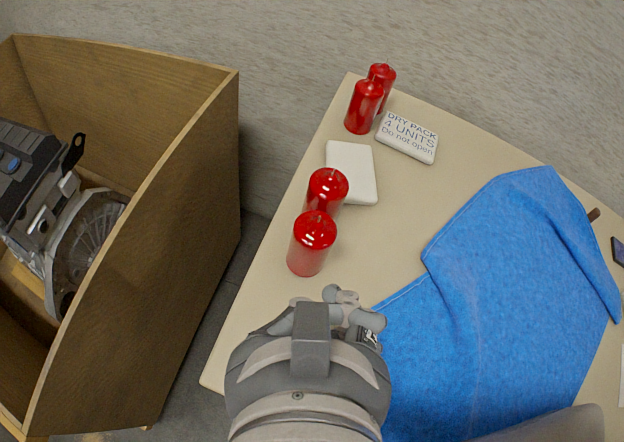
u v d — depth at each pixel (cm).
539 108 60.6
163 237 59.1
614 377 42.2
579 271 52.2
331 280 44.9
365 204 50.7
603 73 45.6
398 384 38.9
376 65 54.8
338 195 40.5
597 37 40.8
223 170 78.4
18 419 26.9
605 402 39.5
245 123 98.6
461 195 55.8
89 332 41.3
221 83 60.0
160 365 78.7
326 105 83.7
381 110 61.0
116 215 84.9
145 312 60.8
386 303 44.0
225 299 120.6
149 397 75.9
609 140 56.2
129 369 59.3
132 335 57.3
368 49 66.8
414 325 43.1
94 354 43.9
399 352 41.0
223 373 37.0
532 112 62.3
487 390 39.5
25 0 71.5
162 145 90.4
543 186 61.0
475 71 61.1
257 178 119.4
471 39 55.7
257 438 9.3
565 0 39.1
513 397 39.2
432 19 55.7
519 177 60.7
